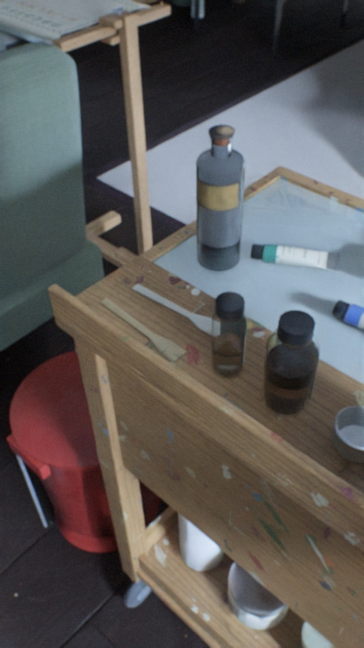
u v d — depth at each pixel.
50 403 1.113
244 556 0.740
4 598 1.231
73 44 1.369
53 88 1.154
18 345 1.763
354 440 0.540
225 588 1.089
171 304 0.684
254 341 0.642
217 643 1.022
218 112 2.872
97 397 0.765
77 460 1.034
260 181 0.882
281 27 3.762
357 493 0.470
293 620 1.047
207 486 0.705
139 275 0.728
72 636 1.184
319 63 3.301
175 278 0.722
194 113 2.882
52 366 1.189
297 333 0.499
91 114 2.896
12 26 1.480
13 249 1.319
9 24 1.483
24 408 1.113
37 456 1.045
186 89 3.092
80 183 1.377
